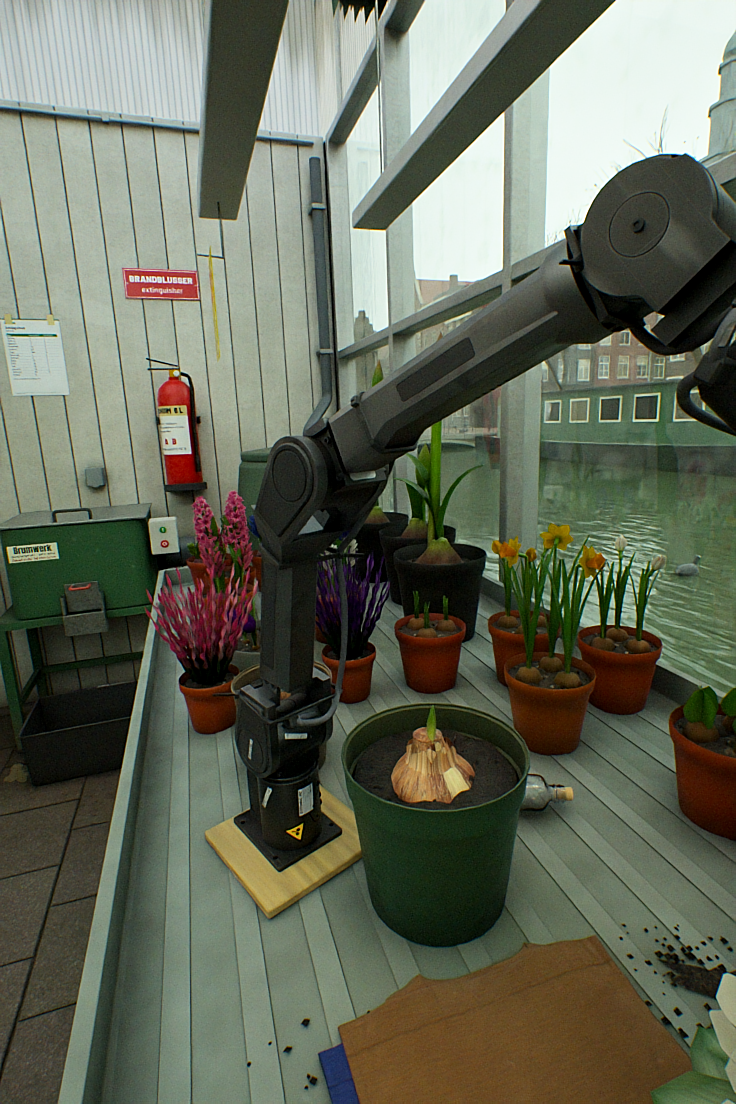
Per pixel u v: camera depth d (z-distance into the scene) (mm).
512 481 1339
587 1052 389
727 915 503
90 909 1437
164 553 2172
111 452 2453
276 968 469
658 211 243
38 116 2144
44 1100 1030
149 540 2229
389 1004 427
